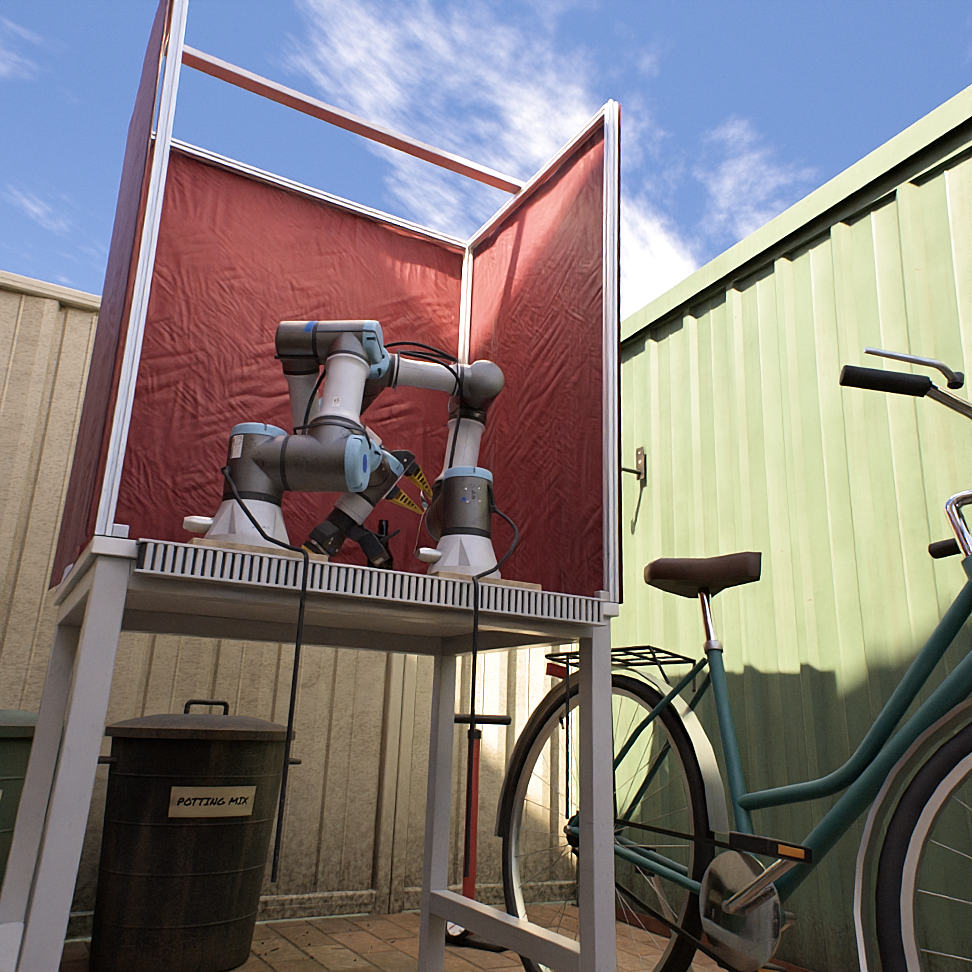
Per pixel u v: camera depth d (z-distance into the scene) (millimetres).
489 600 1335
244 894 2060
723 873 1474
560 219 1915
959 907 1891
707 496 2728
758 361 2638
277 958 2132
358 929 2448
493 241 2206
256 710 2625
